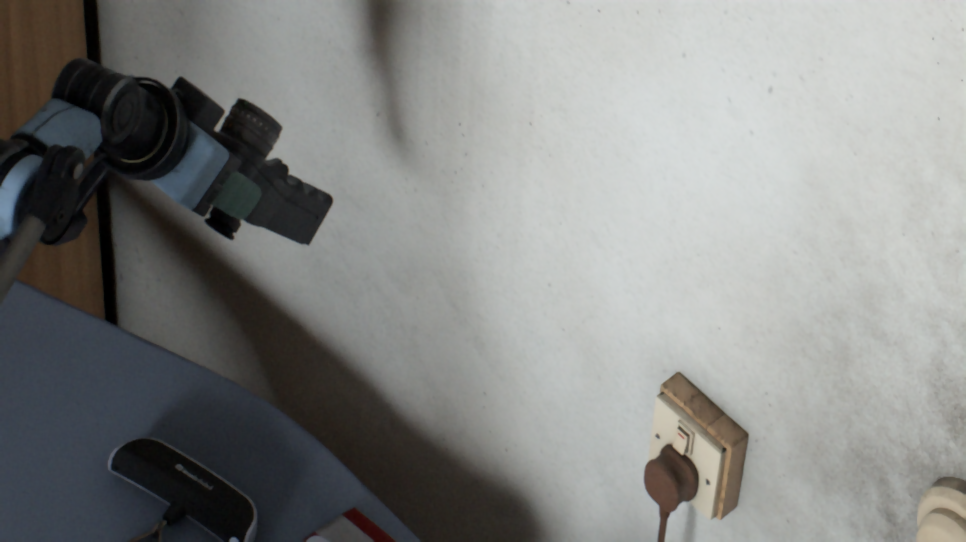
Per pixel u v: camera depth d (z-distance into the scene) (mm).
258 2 2243
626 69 1885
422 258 2217
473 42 2019
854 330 1813
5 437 2226
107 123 1722
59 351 2306
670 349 1994
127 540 2168
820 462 1910
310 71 2226
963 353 1736
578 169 1985
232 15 2287
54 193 1622
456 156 2108
